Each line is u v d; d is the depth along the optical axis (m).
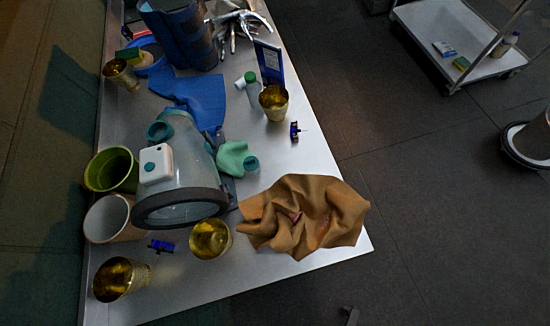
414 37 1.693
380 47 1.922
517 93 1.596
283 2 2.331
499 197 1.325
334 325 1.158
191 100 0.685
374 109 1.672
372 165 1.493
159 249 0.496
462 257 1.220
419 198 1.373
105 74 0.701
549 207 1.275
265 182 0.574
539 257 1.182
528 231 1.237
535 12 1.894
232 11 0.747
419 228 1.303
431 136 1.532
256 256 0.503
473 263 1.203
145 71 0.769
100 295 0.433
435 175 1.420
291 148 0.607
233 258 0.507
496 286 1.151
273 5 2.329
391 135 1.569
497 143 1.462
